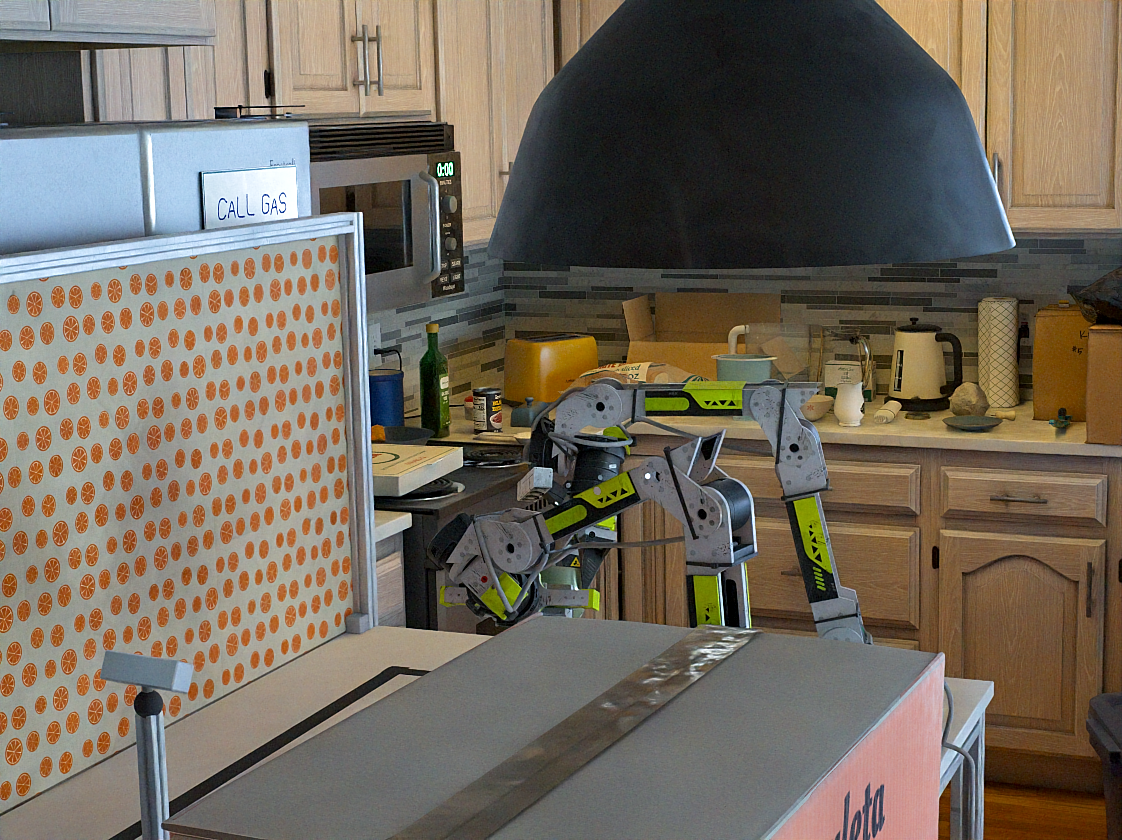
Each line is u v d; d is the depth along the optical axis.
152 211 2.889
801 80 0.867
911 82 0.891
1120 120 4.852
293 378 2.970
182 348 2.689
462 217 4.944
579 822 1.099
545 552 2.146
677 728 1.262
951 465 4.885
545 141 0.919
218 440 2.783
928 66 0.915
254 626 2.895
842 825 1.203
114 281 2.538
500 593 2.161
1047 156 4.936
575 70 0.926
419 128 4.599
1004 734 4.919
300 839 1.085
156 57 3.701
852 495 4.977
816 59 0.876
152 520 2.640
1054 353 5.016
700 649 1.444
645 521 5.249
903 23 5.026
